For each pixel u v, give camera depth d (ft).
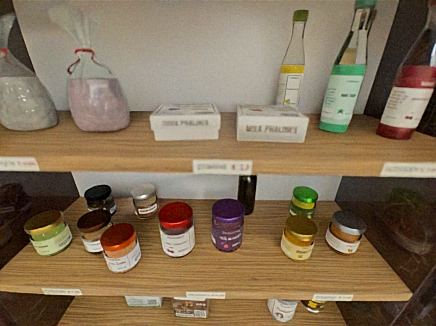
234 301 2.275
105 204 1.950
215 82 1.794
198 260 1.600
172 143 1.107
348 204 2.083
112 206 2.020
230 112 1.882
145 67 1.748
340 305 2.182
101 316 2.124
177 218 1.489
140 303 2.184
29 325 1.729
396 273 1.502
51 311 1.977
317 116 1.771
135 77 1.785
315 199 1.874
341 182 2.211
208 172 0.951
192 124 1.117
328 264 1.572
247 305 2.236
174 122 1.103
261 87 1.805
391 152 1.016
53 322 2.000
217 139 1.175
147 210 1.958
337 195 2.282
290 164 0.927
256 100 1.857
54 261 1.576
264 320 2.102
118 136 1.210
